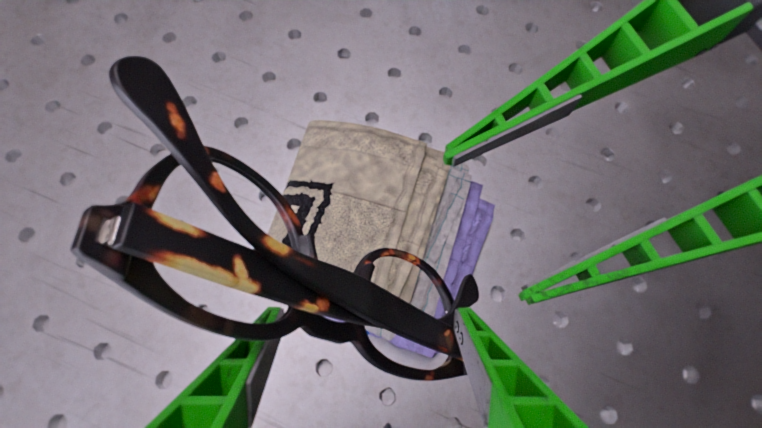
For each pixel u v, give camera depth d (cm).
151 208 9.2
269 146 39.9
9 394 32.8
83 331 34.4
